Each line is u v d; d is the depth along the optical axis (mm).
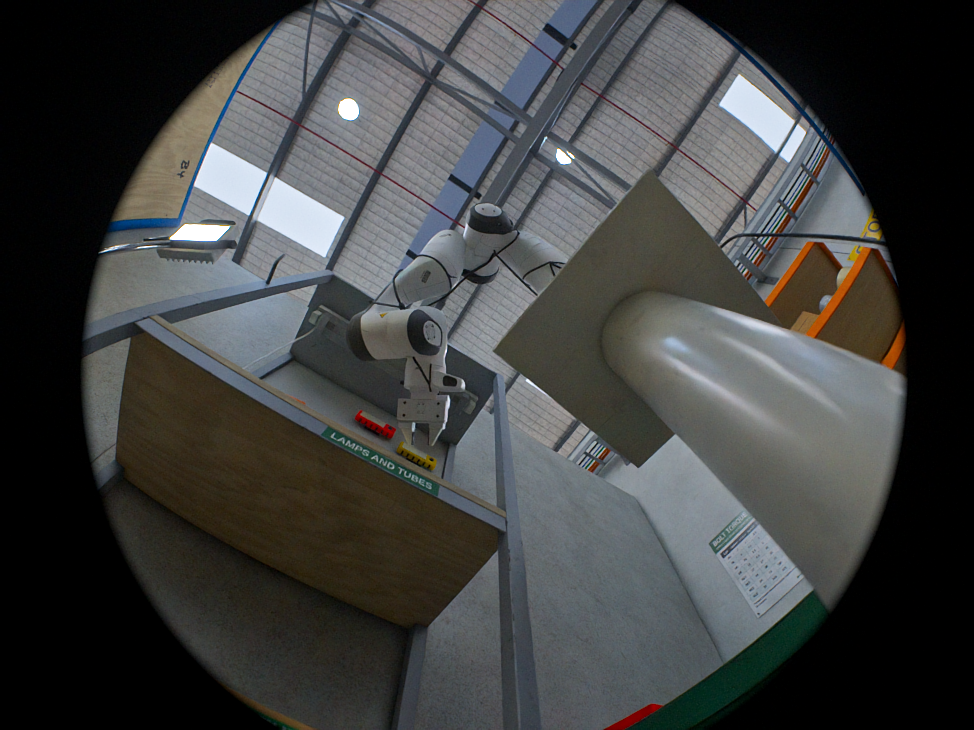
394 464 559
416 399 752
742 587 1326
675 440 2170
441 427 746
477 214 864
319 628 618
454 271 830
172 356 503
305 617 620
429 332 694
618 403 580
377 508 598
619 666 938
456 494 586
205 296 620
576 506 1647
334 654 593
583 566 1276
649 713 468
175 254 887
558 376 563
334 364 1285
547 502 1527
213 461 567
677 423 326
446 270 812
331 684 544
